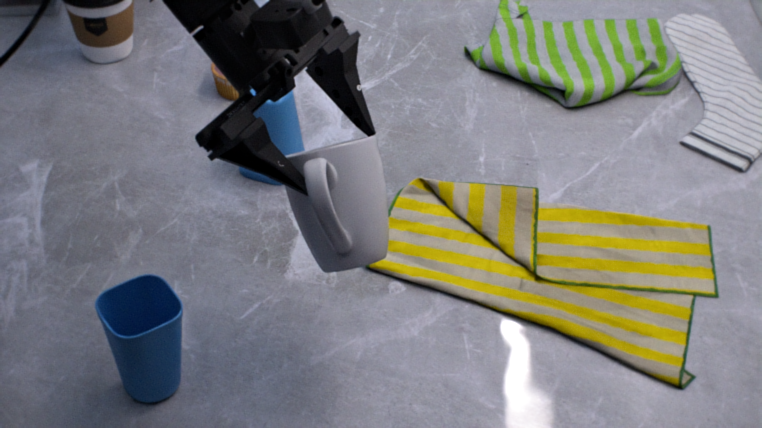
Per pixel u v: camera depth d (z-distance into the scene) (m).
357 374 1.106
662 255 1.218
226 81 1.388
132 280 1.053
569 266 1.206
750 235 1.243
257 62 0.972
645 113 1.392
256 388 1.094
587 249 1.224
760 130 1.360
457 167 1.321
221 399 1.085
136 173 1.312
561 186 1.298
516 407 1.079
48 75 1.443
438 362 1.117
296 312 1.162
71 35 1.504
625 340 1.132
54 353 1.124
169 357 1.047
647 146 1.348
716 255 1.221
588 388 1.095
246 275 1.199
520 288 1.184
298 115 1.387
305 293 1.181
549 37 1.495
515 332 1.144
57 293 1.180
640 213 1.267
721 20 1.533
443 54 1.476
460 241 1.232
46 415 1.071
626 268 1.204
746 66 1.449
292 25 0.905
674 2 1.563
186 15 0.969
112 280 1.193
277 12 0.918
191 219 1.258
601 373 1.108
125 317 1.070
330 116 1.386
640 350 1.122
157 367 1.045
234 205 1.274
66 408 1.077
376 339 1.137
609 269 1.203
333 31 1.036
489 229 1.236
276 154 0.976
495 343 1.134
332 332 1.144
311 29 0.917
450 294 1.180
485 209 1.262
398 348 1.129
